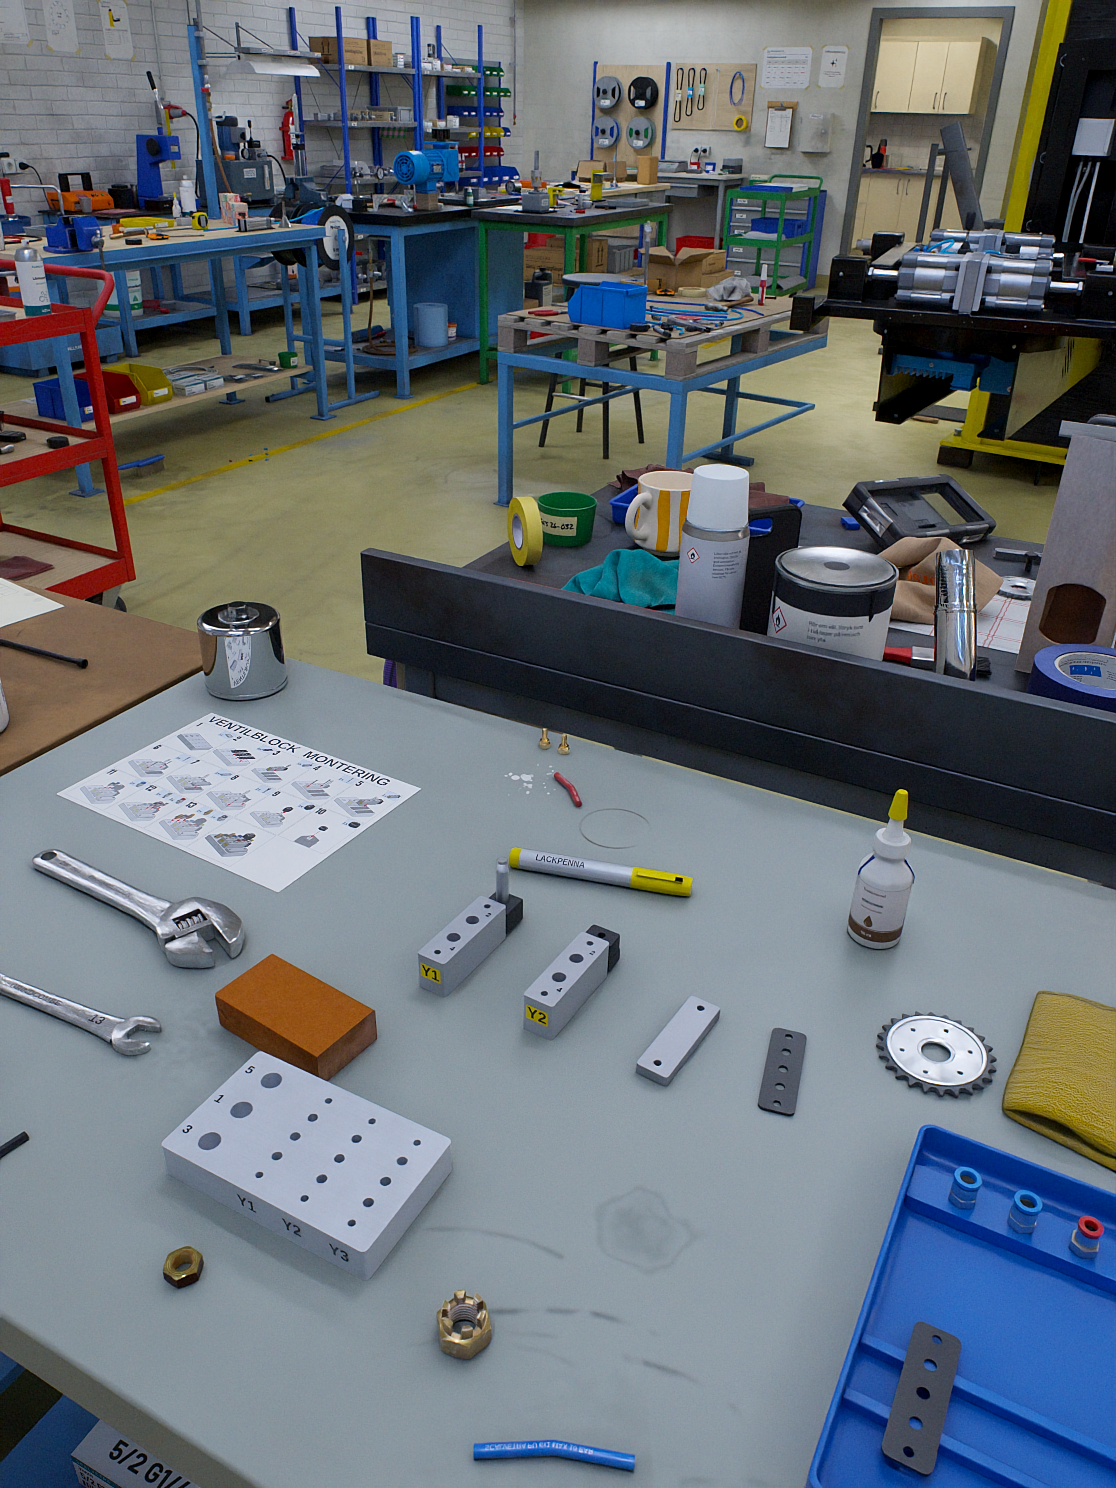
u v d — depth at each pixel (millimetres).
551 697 1152
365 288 8875
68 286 7050
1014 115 9118
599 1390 520
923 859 897
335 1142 612
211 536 4107
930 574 1278
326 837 903
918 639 1224
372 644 1239
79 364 6654
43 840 891
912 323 2891
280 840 898
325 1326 544
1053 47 4277
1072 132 4076
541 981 720
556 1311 553
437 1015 731
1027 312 2901
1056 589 1142
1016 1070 691
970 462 5191
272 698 1111
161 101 7252
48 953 774
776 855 897
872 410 6092
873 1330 544
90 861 868
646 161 8994
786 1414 512
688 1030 713
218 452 5079
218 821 919
